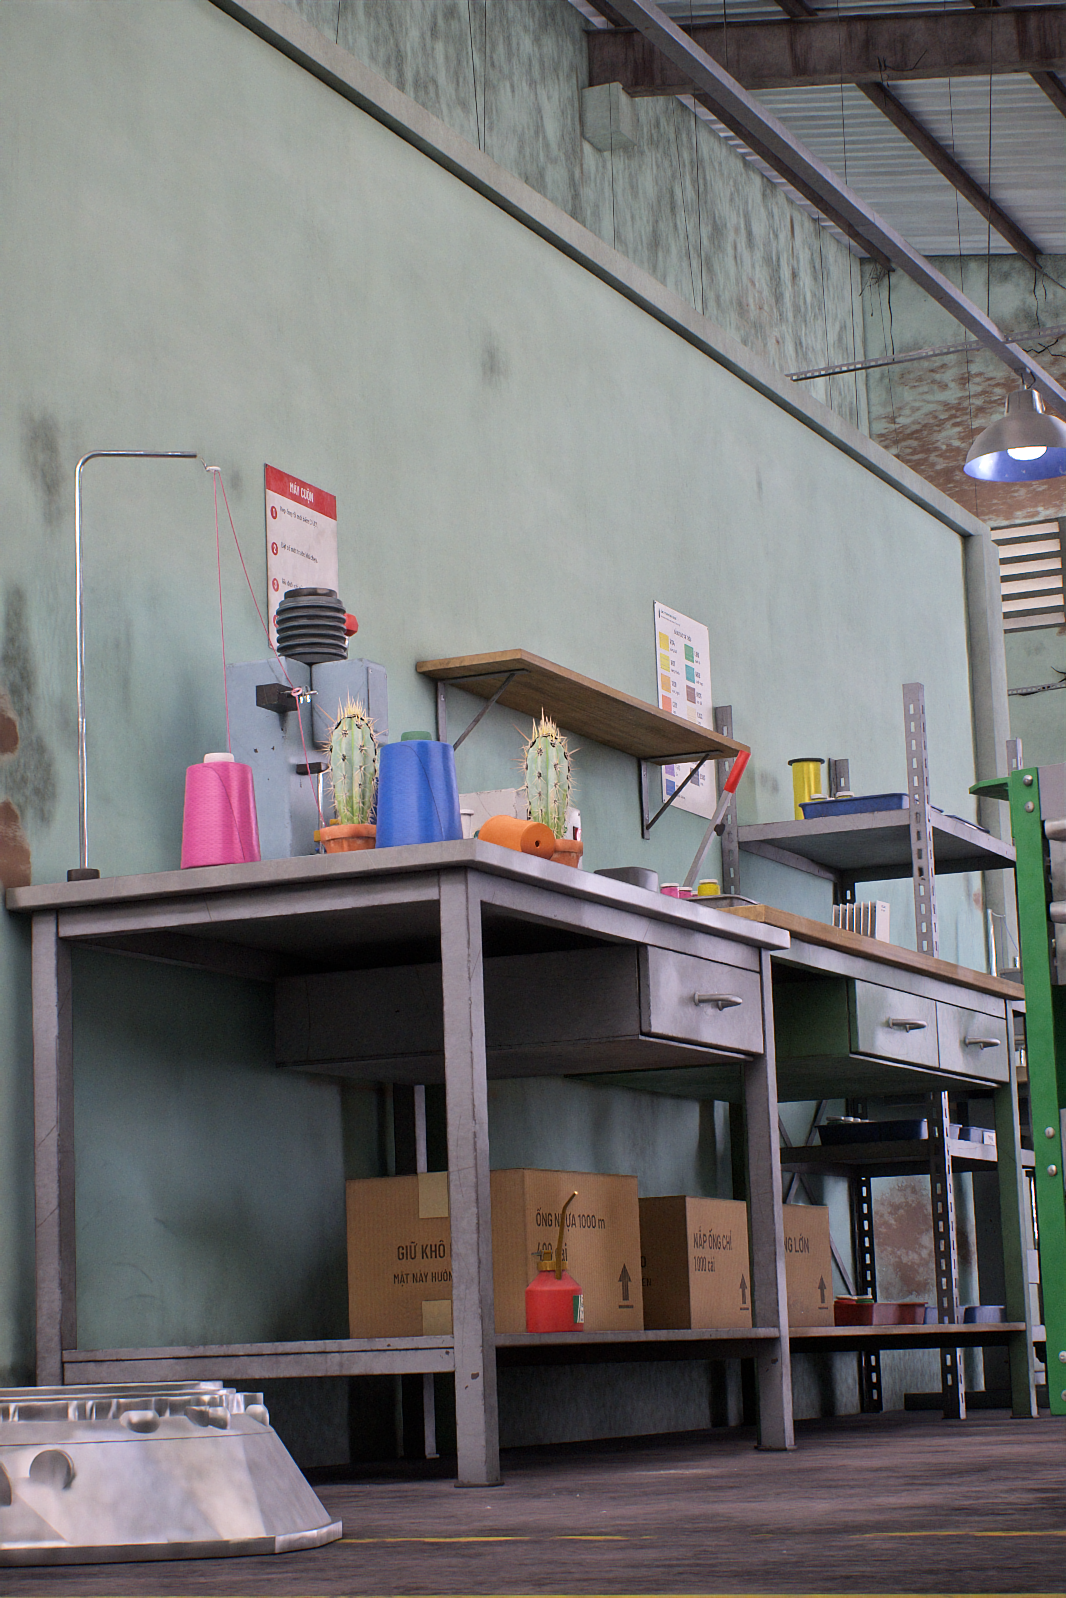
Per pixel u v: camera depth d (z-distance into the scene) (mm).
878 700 7964
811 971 5506
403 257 5724
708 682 6891
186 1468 2758
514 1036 4700
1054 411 29387
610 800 6337
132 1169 4591
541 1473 4366
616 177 24872
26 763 4449
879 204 28760
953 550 8699
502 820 4372
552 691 5800
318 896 4191
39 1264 4286
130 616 4742
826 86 25735
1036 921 3577
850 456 7977
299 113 5410
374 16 21194
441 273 5865
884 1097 7525
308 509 5288
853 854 7306
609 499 6492
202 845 4360
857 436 7945
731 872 6908
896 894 7937
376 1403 5191
